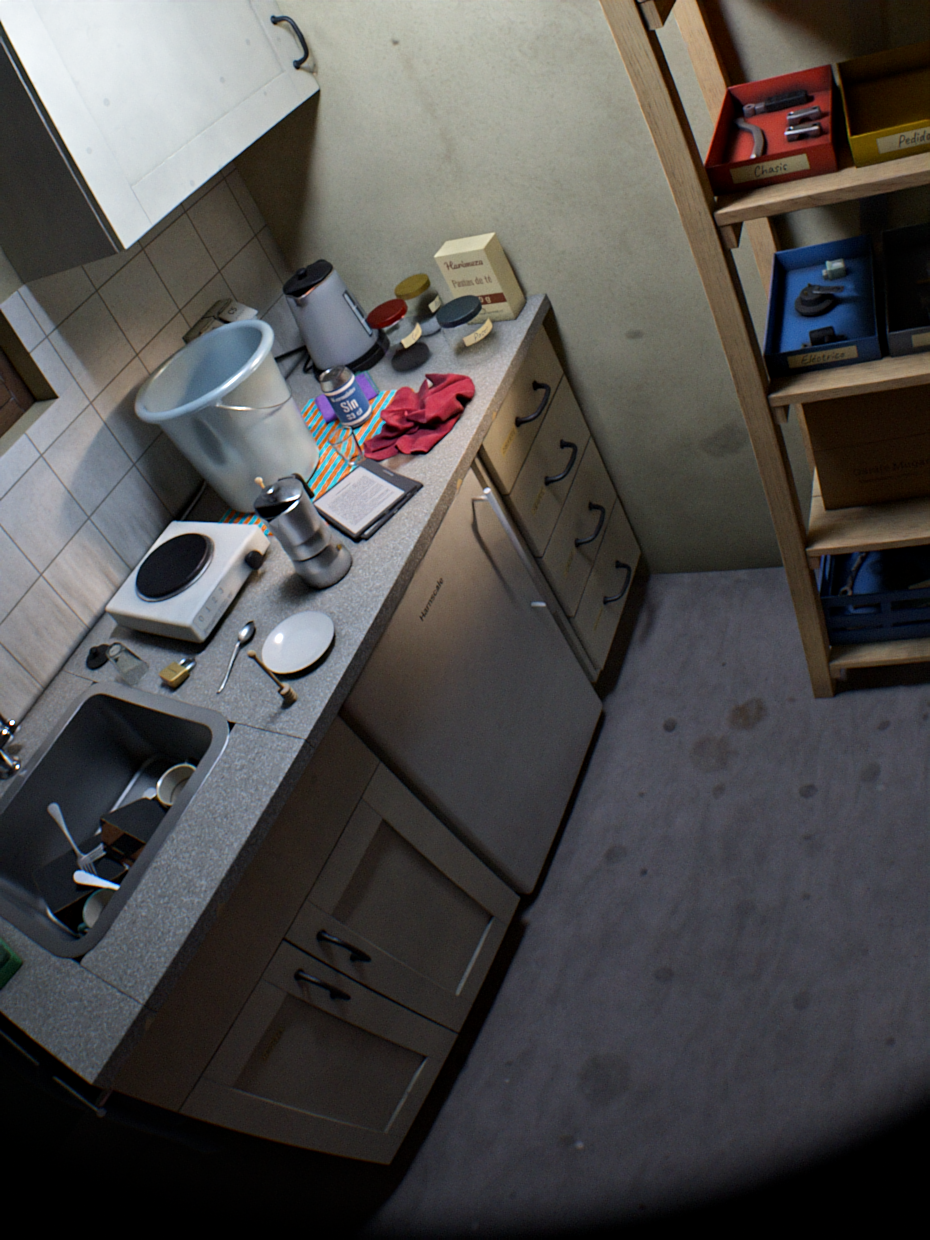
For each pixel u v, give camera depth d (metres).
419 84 1.668
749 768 1.533
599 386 1.894
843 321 1.310
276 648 1.191
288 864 0.961
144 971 0.732
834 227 1.480
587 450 1.920
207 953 0.808
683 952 1.214
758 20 1.345
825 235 1.496
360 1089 0.922
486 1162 0.910
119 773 1.243
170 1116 0.754
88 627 1.410
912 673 1.524
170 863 0.885
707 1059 0.980
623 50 1.063
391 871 1.129
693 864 1.387
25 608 1.312
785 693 1.657
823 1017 0.957
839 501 1.415
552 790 1.568
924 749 1.352
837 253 1.449
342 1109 0.877
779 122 1.280
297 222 1.980
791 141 1.203
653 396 1.851
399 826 1.158
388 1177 0.917
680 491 1.970
